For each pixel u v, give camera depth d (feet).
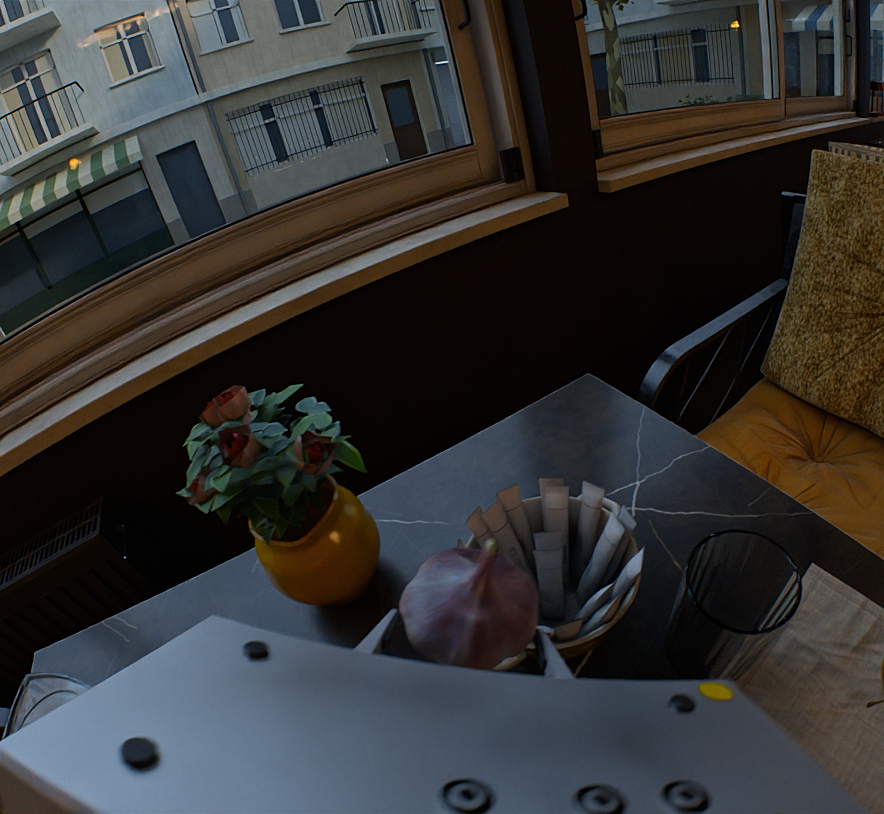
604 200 3.118
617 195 3.166
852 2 4.595
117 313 2.099
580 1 2.521
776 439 2.293
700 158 3.354
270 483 0.896
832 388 2.098
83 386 2.009
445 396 3.092
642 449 1.392
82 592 1.795
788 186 4.704
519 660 0.765
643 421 1.495
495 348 3.151
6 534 1.828
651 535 1.130
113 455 2.057
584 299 3.428
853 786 0.495
